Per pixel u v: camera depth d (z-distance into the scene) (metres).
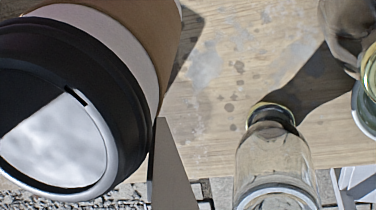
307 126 0.417
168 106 0.428
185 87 0.416
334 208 1.247
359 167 0.999
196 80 0.410
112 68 0.123
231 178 1.249
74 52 0.119
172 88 0.418
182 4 0.379
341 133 0.415
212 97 0.416
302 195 0.284
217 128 0.432
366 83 0.242
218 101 0.418
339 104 0.401
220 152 0.444
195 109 0.425
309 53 0.382
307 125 0.416
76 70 0.116
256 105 0.407
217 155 0.447
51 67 0.114
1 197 1.412
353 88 0.368
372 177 1.007
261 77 0.400
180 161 0.137
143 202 1.339
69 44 0.120
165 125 0.153
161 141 0.146
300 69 0.391
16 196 1.402
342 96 0.397
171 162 0.137
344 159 0.428
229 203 1.292
